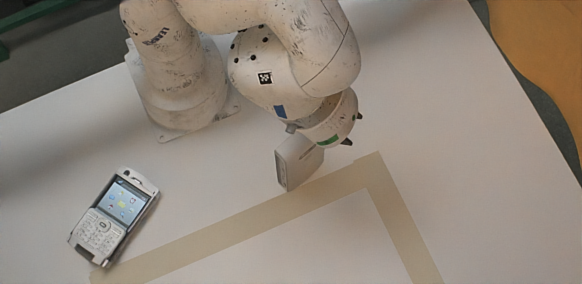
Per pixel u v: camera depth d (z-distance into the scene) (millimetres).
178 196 957
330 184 963
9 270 917
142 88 932
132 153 979
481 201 955
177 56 831
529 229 940
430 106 1006
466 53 1037
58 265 921
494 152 981
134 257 926
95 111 1002
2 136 988
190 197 956
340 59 605
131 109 1003
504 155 979
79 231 908
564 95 973
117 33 2098
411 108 1005
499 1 1001
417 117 1000
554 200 955
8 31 2104
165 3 751
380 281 915
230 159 976
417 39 1045
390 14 1061
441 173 969
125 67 1028
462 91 1015
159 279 915
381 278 917
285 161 840
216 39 1045
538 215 947
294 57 596
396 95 1012
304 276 918
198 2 576
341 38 605
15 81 2040
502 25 1008
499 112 1003
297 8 564
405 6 1066
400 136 989
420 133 991
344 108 714
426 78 1022
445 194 958
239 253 929
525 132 992
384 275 918
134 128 993
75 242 905
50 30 2104
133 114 1001
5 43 2088
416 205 953
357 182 964
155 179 965
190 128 981
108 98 1010
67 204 952
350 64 616
